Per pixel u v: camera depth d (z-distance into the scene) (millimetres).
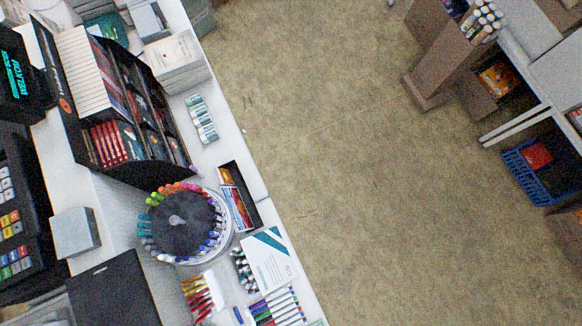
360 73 2339
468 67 1931
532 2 1538
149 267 809
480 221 2065
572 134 1570
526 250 2021
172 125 1104
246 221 997
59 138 740
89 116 772
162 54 1041
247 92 2287
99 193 726
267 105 2262
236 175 1069
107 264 657
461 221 2064
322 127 2224
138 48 1196
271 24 2441
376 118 2247
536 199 2096
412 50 2396
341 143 2194
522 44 1673
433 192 2112
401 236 2034
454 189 2119
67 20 1224
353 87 2308
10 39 698
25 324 816
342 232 2036
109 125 804
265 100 2272
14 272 839
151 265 826
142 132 907
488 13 1609
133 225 827
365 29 2440
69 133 690
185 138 1104
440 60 1908
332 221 2053
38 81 726
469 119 2254
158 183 993
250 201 1046
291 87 2302
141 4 1075
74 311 633
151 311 635
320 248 2008
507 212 2083
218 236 815
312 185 2114
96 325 627
